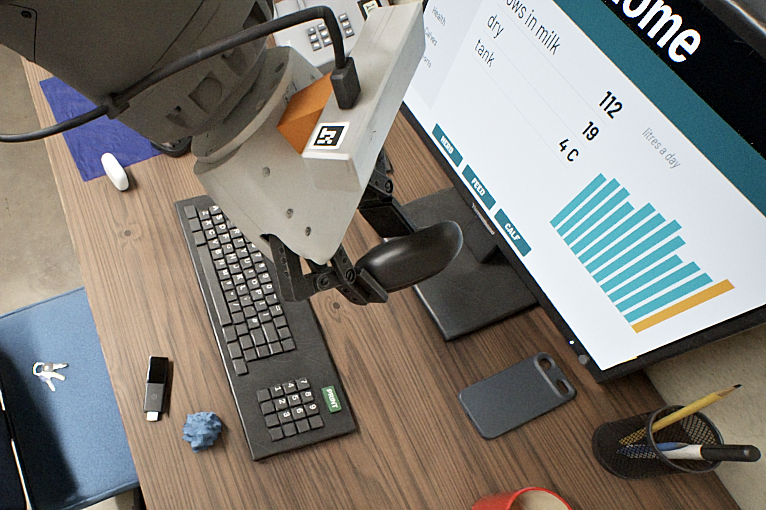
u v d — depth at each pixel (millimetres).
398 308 725
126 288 739
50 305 1040
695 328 447
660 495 631
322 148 210
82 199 796
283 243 296
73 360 992
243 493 635
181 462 649
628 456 639
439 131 658
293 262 303
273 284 722
